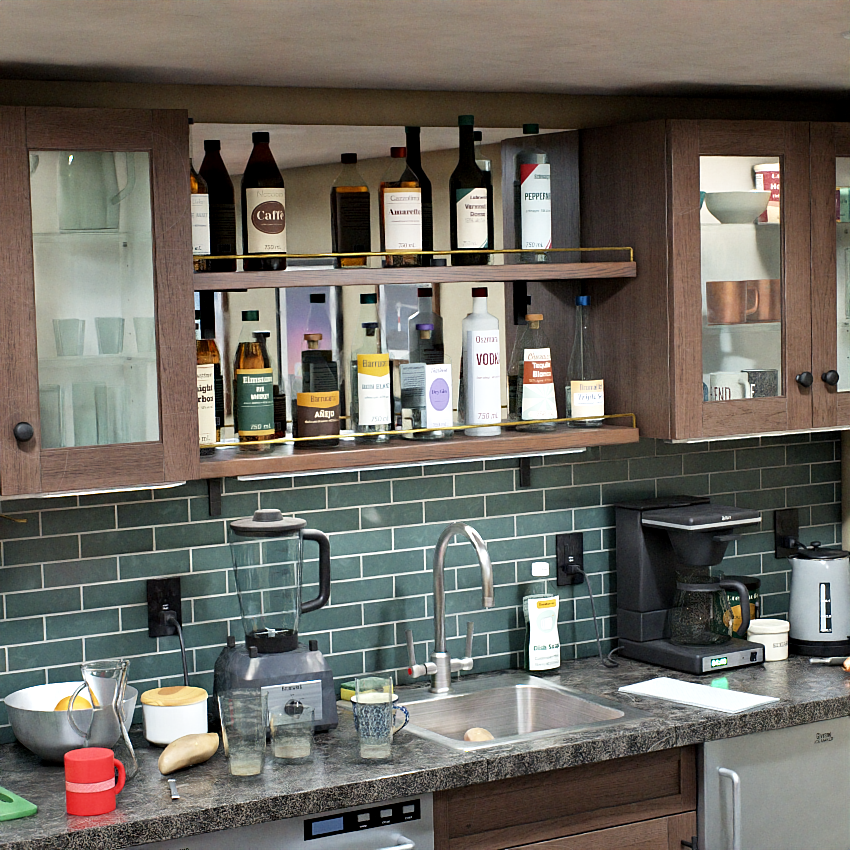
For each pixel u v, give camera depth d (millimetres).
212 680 3889
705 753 3773
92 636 3756
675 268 4009
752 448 4553
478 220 3969
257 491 3915
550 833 3629
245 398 3735
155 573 3814
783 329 4169
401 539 4090
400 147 3897
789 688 3985
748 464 4550
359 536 4039
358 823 3395
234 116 3853
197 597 3862
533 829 3609
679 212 4006
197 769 3457
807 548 4561
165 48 3171
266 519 3689
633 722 3727
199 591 3864
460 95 4111
